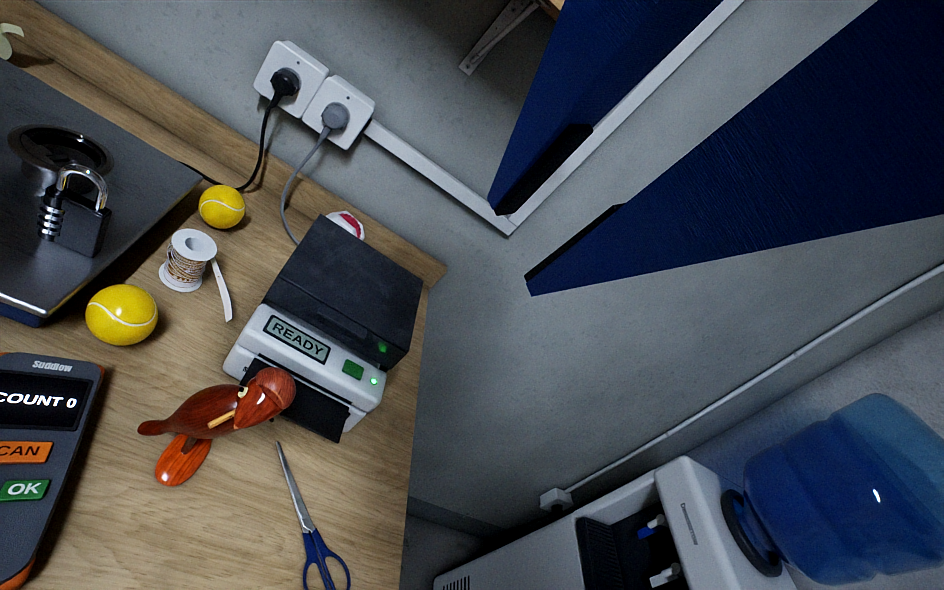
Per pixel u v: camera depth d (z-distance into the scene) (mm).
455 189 758
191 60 630
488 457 1298
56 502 306
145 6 585
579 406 1157
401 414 633
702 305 952
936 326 969
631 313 962
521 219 796
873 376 1017
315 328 546
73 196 373
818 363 1085
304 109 642
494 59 646
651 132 717
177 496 379
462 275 892
